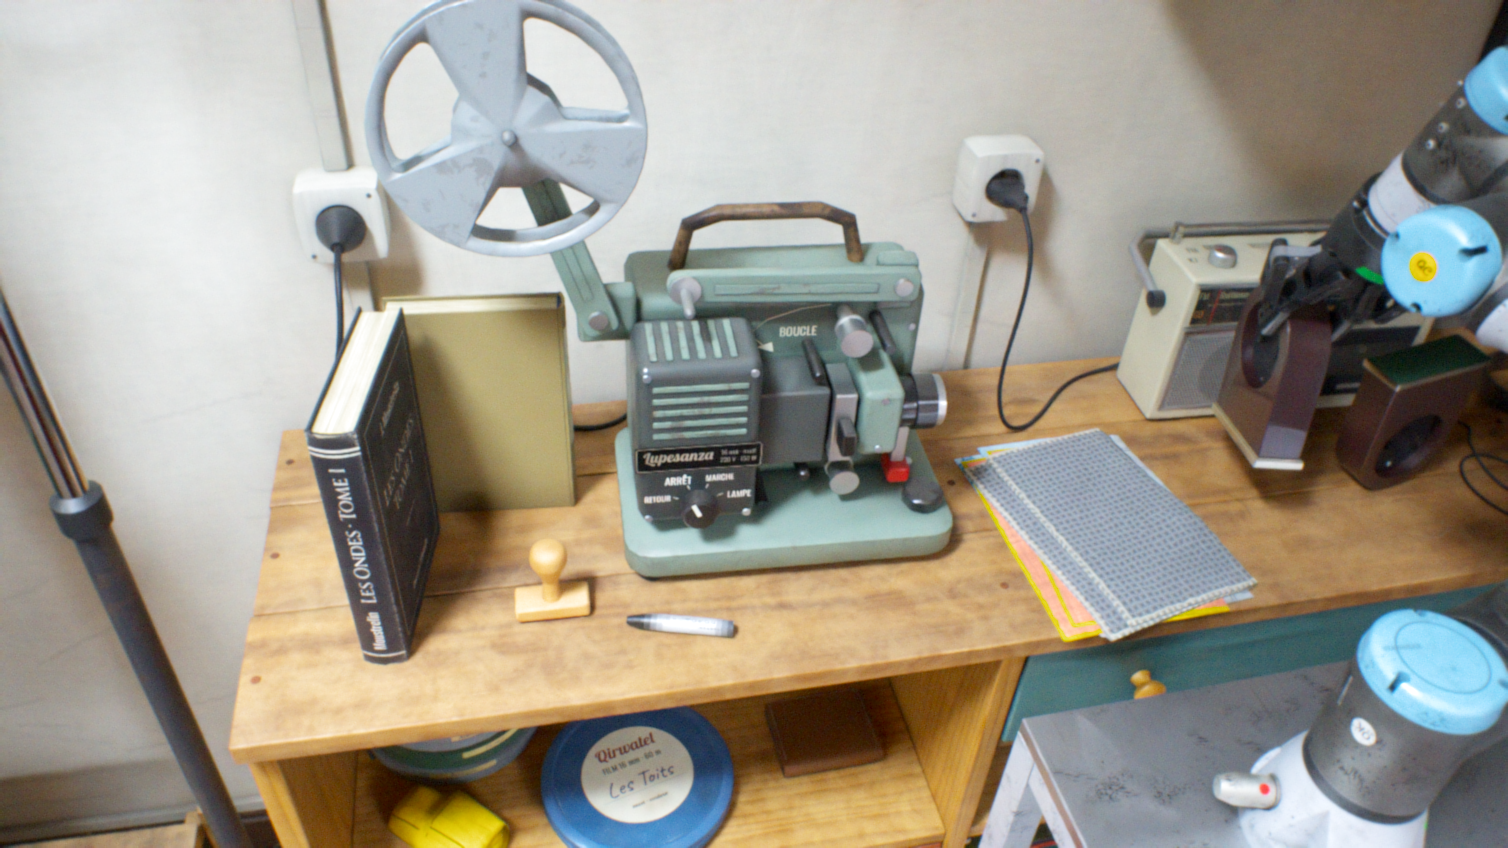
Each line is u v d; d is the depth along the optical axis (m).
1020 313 1.032
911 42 0.979
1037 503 1.030
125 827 1.416
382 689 0.846
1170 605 0.938
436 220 0.736
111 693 1.273
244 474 1.120
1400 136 1.155
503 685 0.855
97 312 0.977
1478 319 0.626
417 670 0.862
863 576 0.964
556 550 0.870
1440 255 0.620
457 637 0.890
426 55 0.899
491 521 0.995
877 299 0.865
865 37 0.968
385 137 0.716
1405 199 0.766
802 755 1.179
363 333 0.816
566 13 0.665
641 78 0.949
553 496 1.004
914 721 1.208
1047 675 0.979
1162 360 1.107
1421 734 0.689
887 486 0.988
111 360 1.009
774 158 1.023
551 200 0.770
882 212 1.083
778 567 0.968
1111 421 1.154
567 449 0.972
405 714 0.830
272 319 1.018
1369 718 0.712
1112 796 0.849
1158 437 1.136
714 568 0.935
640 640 0.897
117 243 0.941
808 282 0.845
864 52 0.976
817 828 1.132
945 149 1.054
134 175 0.908
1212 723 0.907
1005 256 1.147
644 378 0.811
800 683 0.888
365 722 0.822
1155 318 1.114
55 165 0.889
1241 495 1.071
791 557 0.941
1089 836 0.821
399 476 0.837
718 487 0.891
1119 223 1.151
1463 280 0.611
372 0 0.863
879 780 1.180
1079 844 0.823
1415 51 1.092
